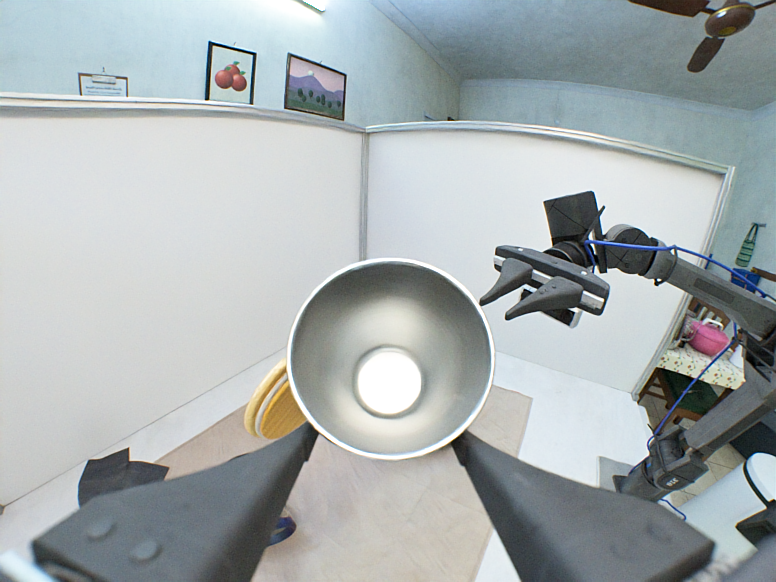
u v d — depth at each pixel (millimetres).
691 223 355
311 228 739
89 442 271
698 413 684
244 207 536
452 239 765
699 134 1436
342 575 228
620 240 227
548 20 1178
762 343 127
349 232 891
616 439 416
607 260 244
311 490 362
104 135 232
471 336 112
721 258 1545
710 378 566
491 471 61
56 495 183
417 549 273
